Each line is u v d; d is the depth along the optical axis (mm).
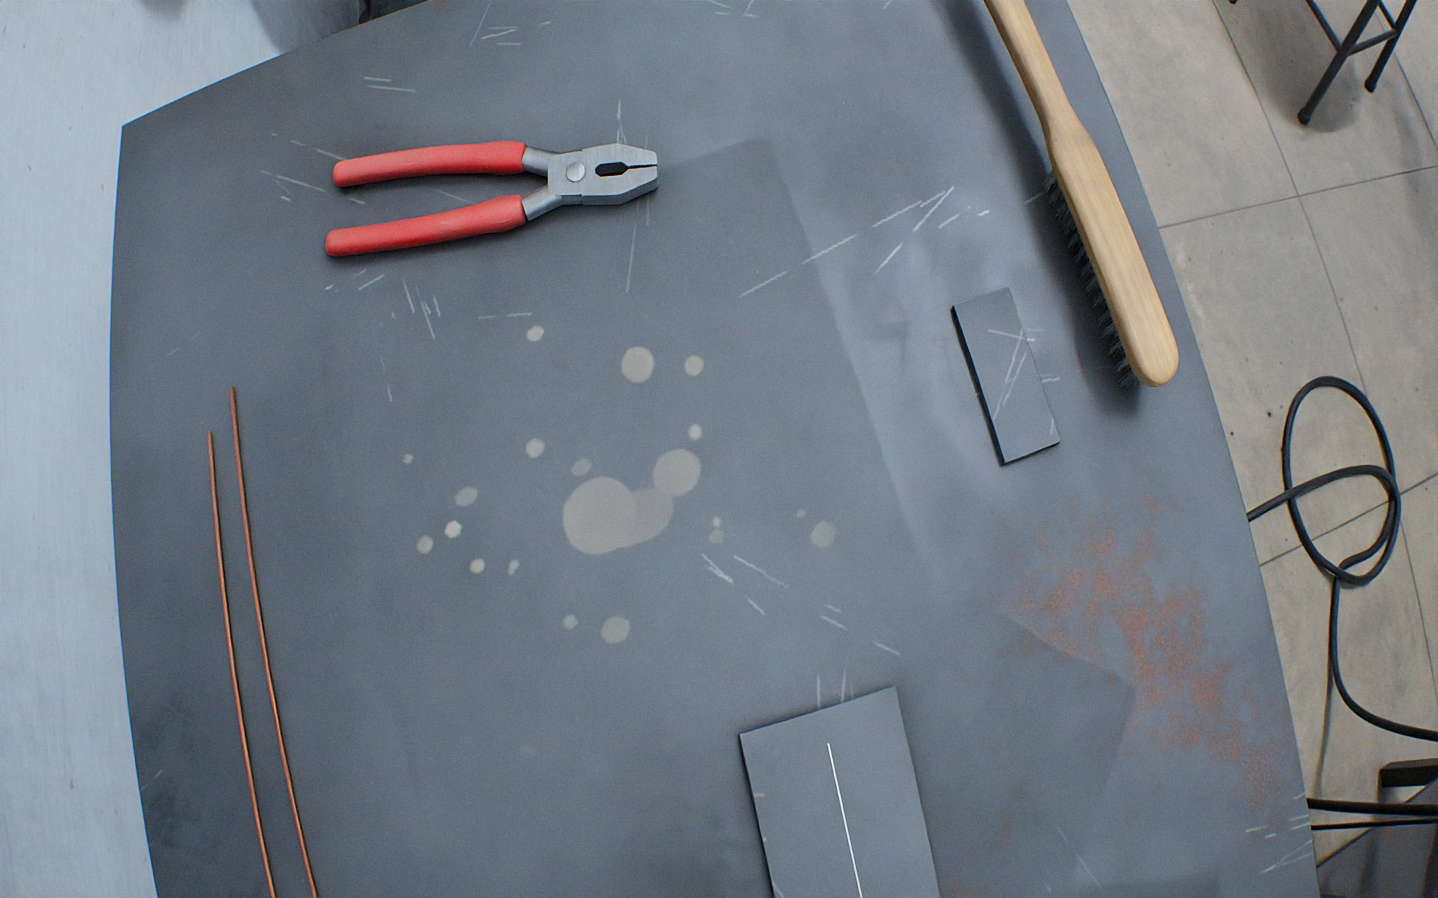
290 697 451
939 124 535
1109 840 432
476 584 467
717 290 508
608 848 434
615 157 513
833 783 438
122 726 500
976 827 436
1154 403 492
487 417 490
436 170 518
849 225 518
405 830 435
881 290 508
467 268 512
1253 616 460
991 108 538
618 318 504
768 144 531
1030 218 520
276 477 481
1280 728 443
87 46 569
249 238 519
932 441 486
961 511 477
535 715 451
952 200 522
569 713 451
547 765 445
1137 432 487
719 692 454
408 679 455
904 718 450
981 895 427
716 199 521
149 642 456
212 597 464
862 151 530
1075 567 469
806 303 506
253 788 436
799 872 427
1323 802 974
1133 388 494
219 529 473
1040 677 455
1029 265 512
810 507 478
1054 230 518
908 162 528
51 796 401
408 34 554
